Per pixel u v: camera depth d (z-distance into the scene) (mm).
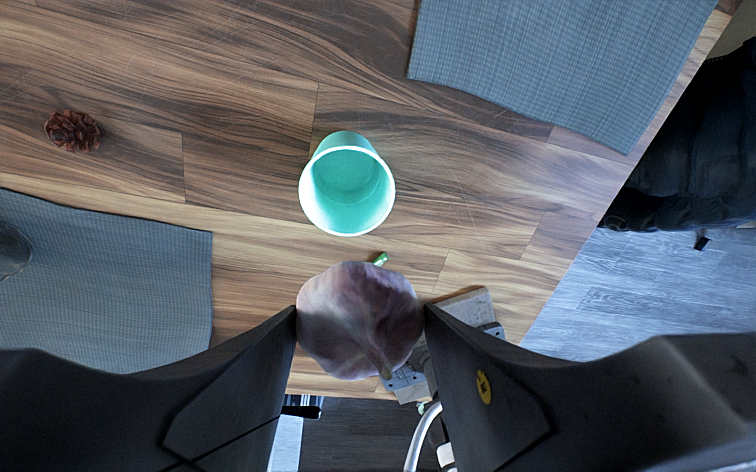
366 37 270
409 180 339
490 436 78
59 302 368
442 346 116
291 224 351
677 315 1680
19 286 352
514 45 283
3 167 291
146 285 369
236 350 83
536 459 60
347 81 285
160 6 245
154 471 50
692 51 303
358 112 300
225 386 72
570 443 50
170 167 307
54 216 314
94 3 240
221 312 403
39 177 299
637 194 507
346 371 122
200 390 62
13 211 310
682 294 1600
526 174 350
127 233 333
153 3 244
